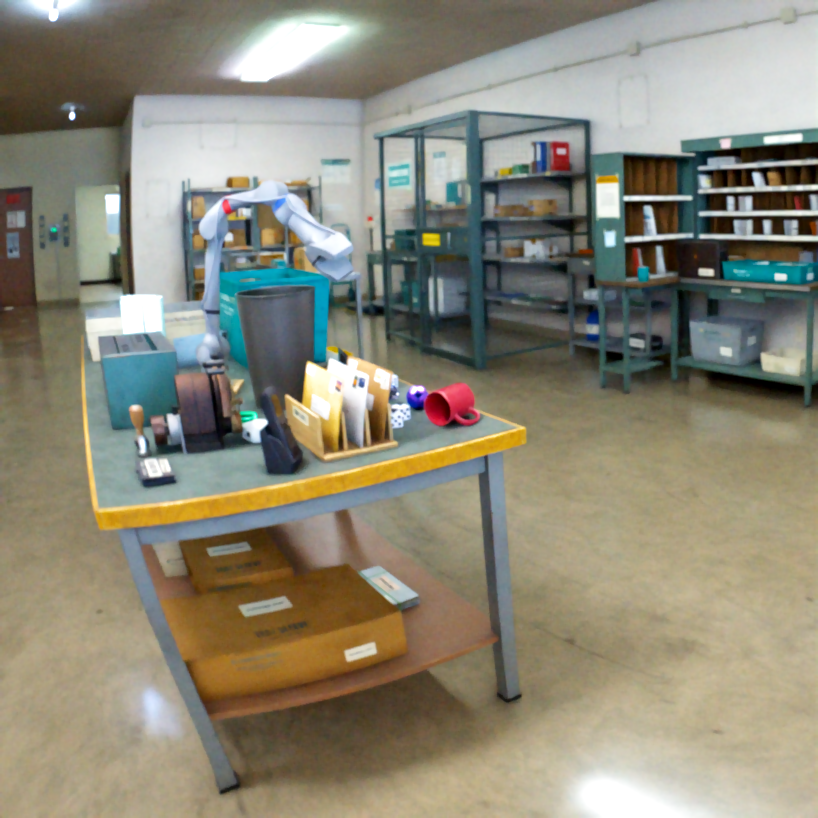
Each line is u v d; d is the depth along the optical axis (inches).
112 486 39.27
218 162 343.13
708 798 43.08
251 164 356.83
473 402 63.33
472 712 59.01
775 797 41.30
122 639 56.71
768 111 196.55
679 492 119.45
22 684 46.69
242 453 50.95
